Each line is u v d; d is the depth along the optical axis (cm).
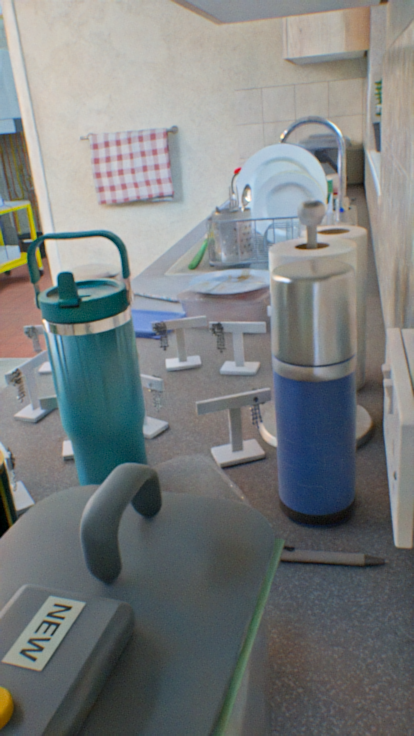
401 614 50.3
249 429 81.1
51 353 59.5
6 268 528.4
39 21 295.5
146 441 80.6
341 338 53.9
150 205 319.6
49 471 75.8
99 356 58.1
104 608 19.1
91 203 325.9
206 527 24.2
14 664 17.4
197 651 18.7
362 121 282.4
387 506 63.5
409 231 65.4
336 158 268.0
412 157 62.4
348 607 51.5
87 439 61.6
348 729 41.6
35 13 294.5
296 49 232.5
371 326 112.8
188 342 113.5
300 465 58.9
